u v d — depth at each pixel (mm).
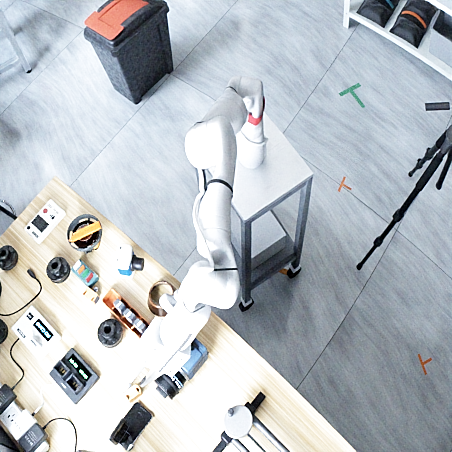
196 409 1194
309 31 2442
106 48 2404
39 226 1564
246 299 1985
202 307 945
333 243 2004
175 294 977
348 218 2007
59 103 2993
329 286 1950
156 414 1233
